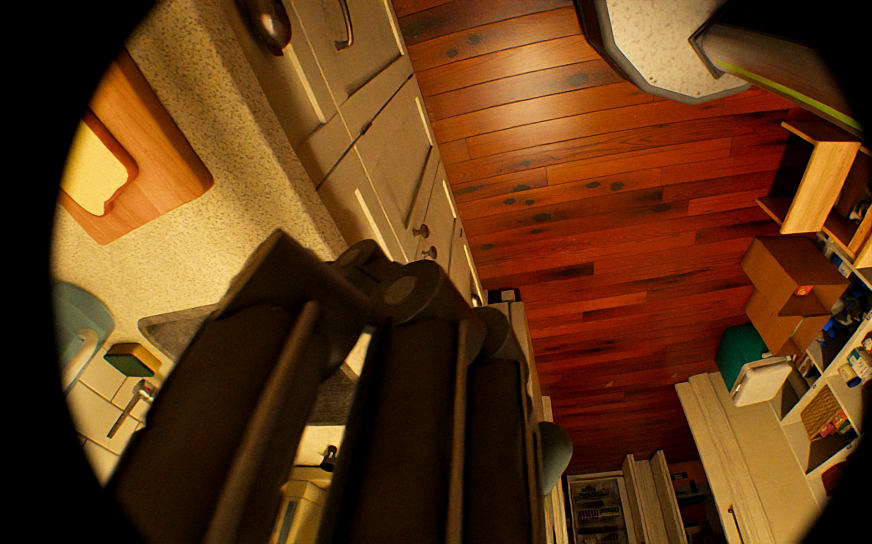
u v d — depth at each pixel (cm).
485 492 5.7
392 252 60.6
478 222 140.8
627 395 233.8
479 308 9.0
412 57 99.4
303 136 39.8
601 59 97.4
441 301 6.1
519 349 8.6
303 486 84.2
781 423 174.2
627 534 299.1
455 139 117.5
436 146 107.4
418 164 87.4
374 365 5.3
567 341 192.4
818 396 146.8
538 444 9.3
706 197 127.5
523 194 131.3
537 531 5.5
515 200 133.3
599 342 192.4
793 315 125.0
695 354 199.5
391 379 5.2
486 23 92.4
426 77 103.5
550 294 167.5
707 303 168.5
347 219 48.1
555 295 167.8
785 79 48.1
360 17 61.3
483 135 116.2
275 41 32.9
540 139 116.3
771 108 101.2
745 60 56.8
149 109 24.1
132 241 36.3
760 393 168.7
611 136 114.1
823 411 141.8
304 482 85.1
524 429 7.0
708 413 195.1
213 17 22.6
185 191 29.3
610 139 114.8
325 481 84.4
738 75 64.5
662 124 109.7
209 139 28.0
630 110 107.4
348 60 54.3
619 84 102.0
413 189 80.3
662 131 111.3
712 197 127.3
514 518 5.5
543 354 201.4
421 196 83.1
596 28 76.1
